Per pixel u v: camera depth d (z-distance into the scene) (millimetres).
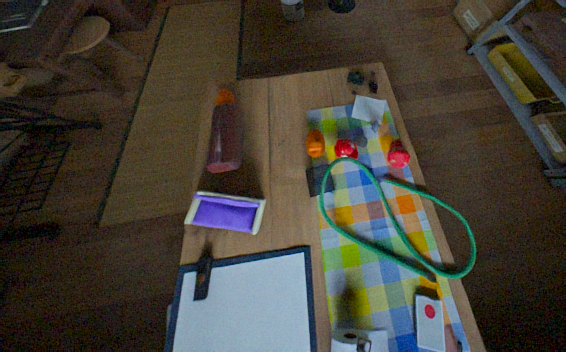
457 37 2082
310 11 2267
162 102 1708
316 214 800
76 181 1413
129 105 1698
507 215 1321
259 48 2004
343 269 718
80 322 1079
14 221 1298
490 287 1151
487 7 1805
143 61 1922
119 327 1070
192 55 1954
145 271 1181
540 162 1484
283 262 725
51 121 1627
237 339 633
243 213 765
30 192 1295
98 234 1266
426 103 1715
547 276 1175
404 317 659
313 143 860
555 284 1158
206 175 868
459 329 647
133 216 1310
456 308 671
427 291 690
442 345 620
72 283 1154
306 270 715
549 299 1127
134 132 1581
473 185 1408
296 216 796
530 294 1137
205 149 922
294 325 649
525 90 1566
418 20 2202
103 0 1774
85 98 1729
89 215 1319
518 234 1272
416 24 2172
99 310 1101
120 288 1145
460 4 2121
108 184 1401
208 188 844
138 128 1597
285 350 623
